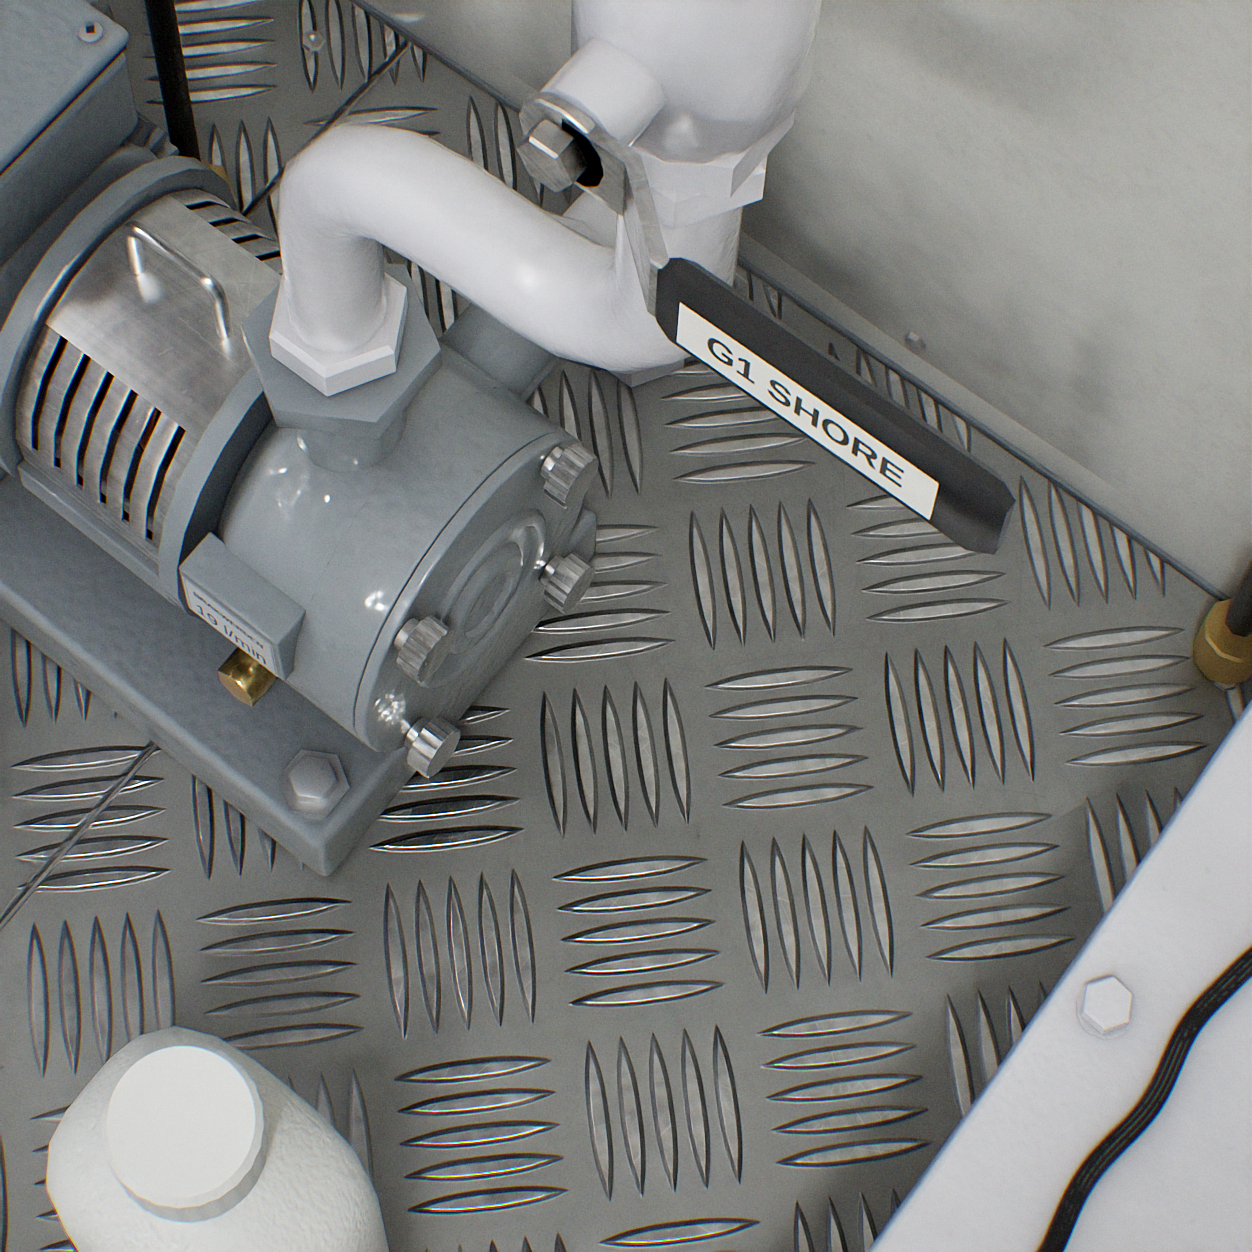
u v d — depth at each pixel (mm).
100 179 914
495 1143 932
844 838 980
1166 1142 769
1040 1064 777
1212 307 899
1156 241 893
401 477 855
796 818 983
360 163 715
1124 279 920
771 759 992
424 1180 926
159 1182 665
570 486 872
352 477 856
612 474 1037
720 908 968
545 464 878
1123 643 1014
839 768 991
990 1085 776
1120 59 838
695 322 535
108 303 885
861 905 970
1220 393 931
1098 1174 759
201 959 956
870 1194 927
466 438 864
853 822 983
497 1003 952
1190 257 887
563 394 1051
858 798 987
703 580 1020
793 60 562
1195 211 868
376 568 851
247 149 1093
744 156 589
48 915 960
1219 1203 761
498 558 888
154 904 963
